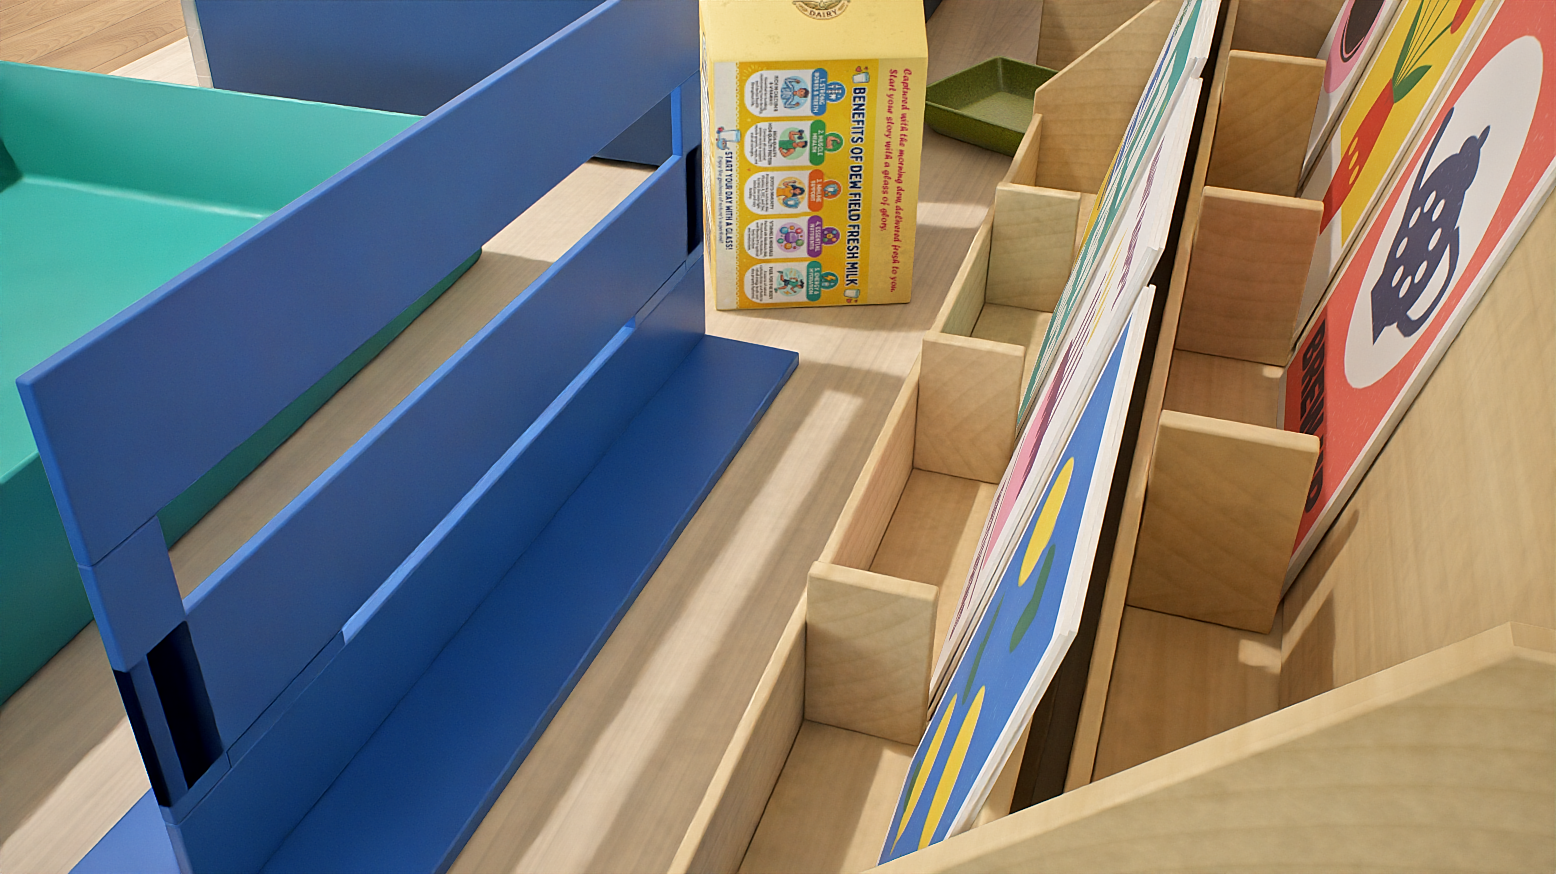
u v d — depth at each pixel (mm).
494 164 369
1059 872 199
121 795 359
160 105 617
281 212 295
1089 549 205
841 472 480
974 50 841
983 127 696
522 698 381
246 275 285
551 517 446
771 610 421
